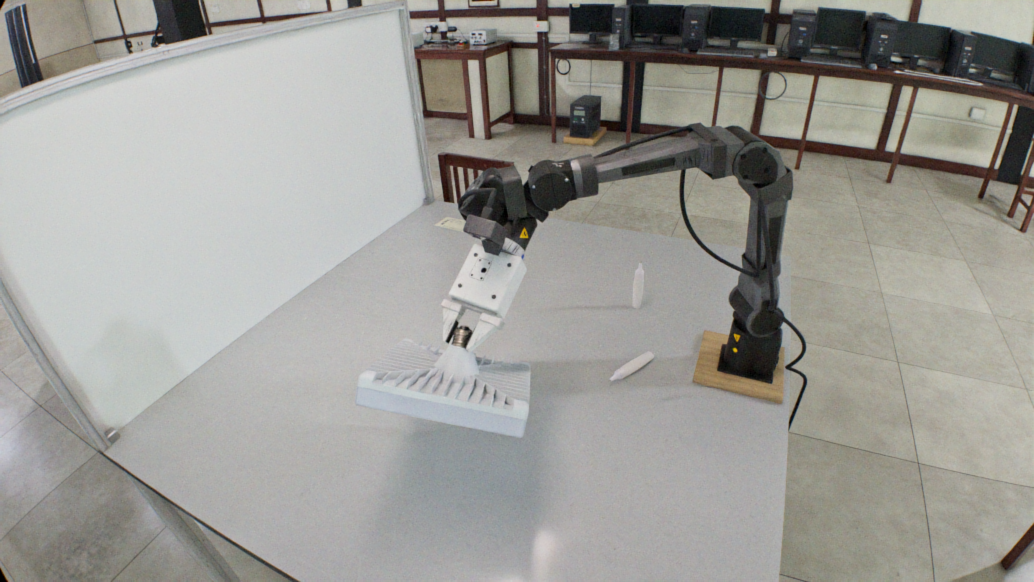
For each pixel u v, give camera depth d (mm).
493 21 5097
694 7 3924
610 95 5017
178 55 788
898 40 3596
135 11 7160
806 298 2591
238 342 1037
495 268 682
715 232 3238
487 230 622
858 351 2226
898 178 3933
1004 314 2378
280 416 859
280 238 1106
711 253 758
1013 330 2266
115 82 720
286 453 791
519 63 5226
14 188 616
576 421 826
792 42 3758
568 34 4853
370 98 1277
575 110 4701
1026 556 1316
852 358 2190
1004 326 2297
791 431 1875
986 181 3509
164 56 766
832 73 3621
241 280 1032
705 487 710
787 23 4028
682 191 731
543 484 729
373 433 822
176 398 900
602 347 978
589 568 621
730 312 1053
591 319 1054
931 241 3044
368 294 1170
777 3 3978
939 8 3482
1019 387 1946
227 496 722
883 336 2302
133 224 800
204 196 915
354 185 1290
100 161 728
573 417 833
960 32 3284
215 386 926
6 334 2605
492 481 737
